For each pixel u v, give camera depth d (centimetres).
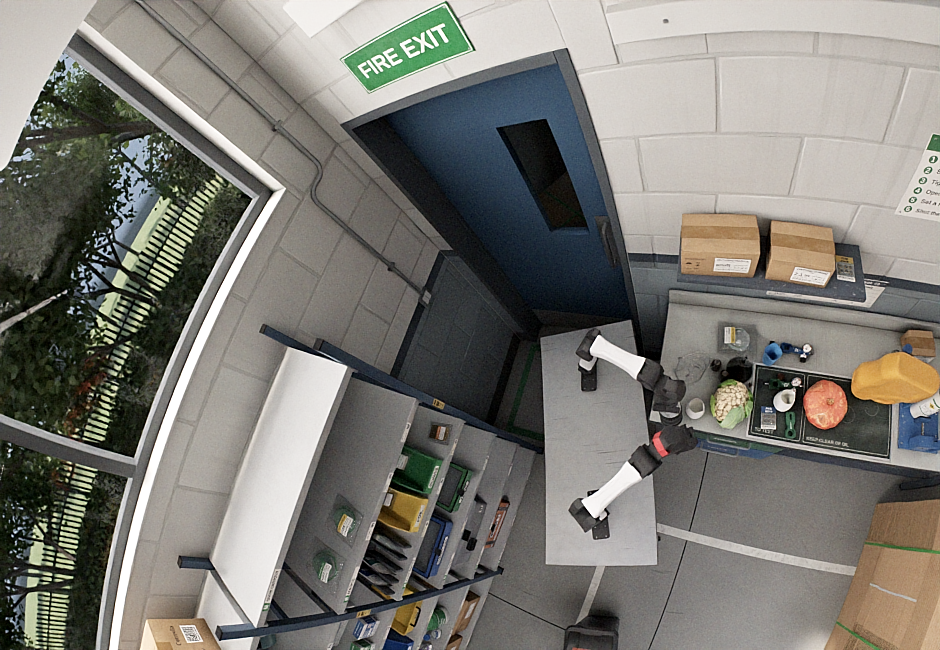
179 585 95.8
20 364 235.6
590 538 129.4
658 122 79.2
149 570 87.4
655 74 67.5
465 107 116.0
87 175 326.9
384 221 160.3
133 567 82.9
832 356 104.0
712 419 123.7
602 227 147.2
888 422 82.1
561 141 115.9
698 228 95.8
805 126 57.9
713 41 53.7
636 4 52.5
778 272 84.8
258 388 121.3
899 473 102.0
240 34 87.7
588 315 238.6
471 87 106.9
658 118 78.1
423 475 151.5
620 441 139.6
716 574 155.9
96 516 326.8
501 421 268.9
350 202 143.7
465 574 187.1
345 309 149.7
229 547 98.8
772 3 37.4
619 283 187.6
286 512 91.4
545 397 165.1
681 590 162.2
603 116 84.9
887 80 35.7
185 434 100.0
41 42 20.8
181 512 98.5
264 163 111.1
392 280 169.5
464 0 66.7
